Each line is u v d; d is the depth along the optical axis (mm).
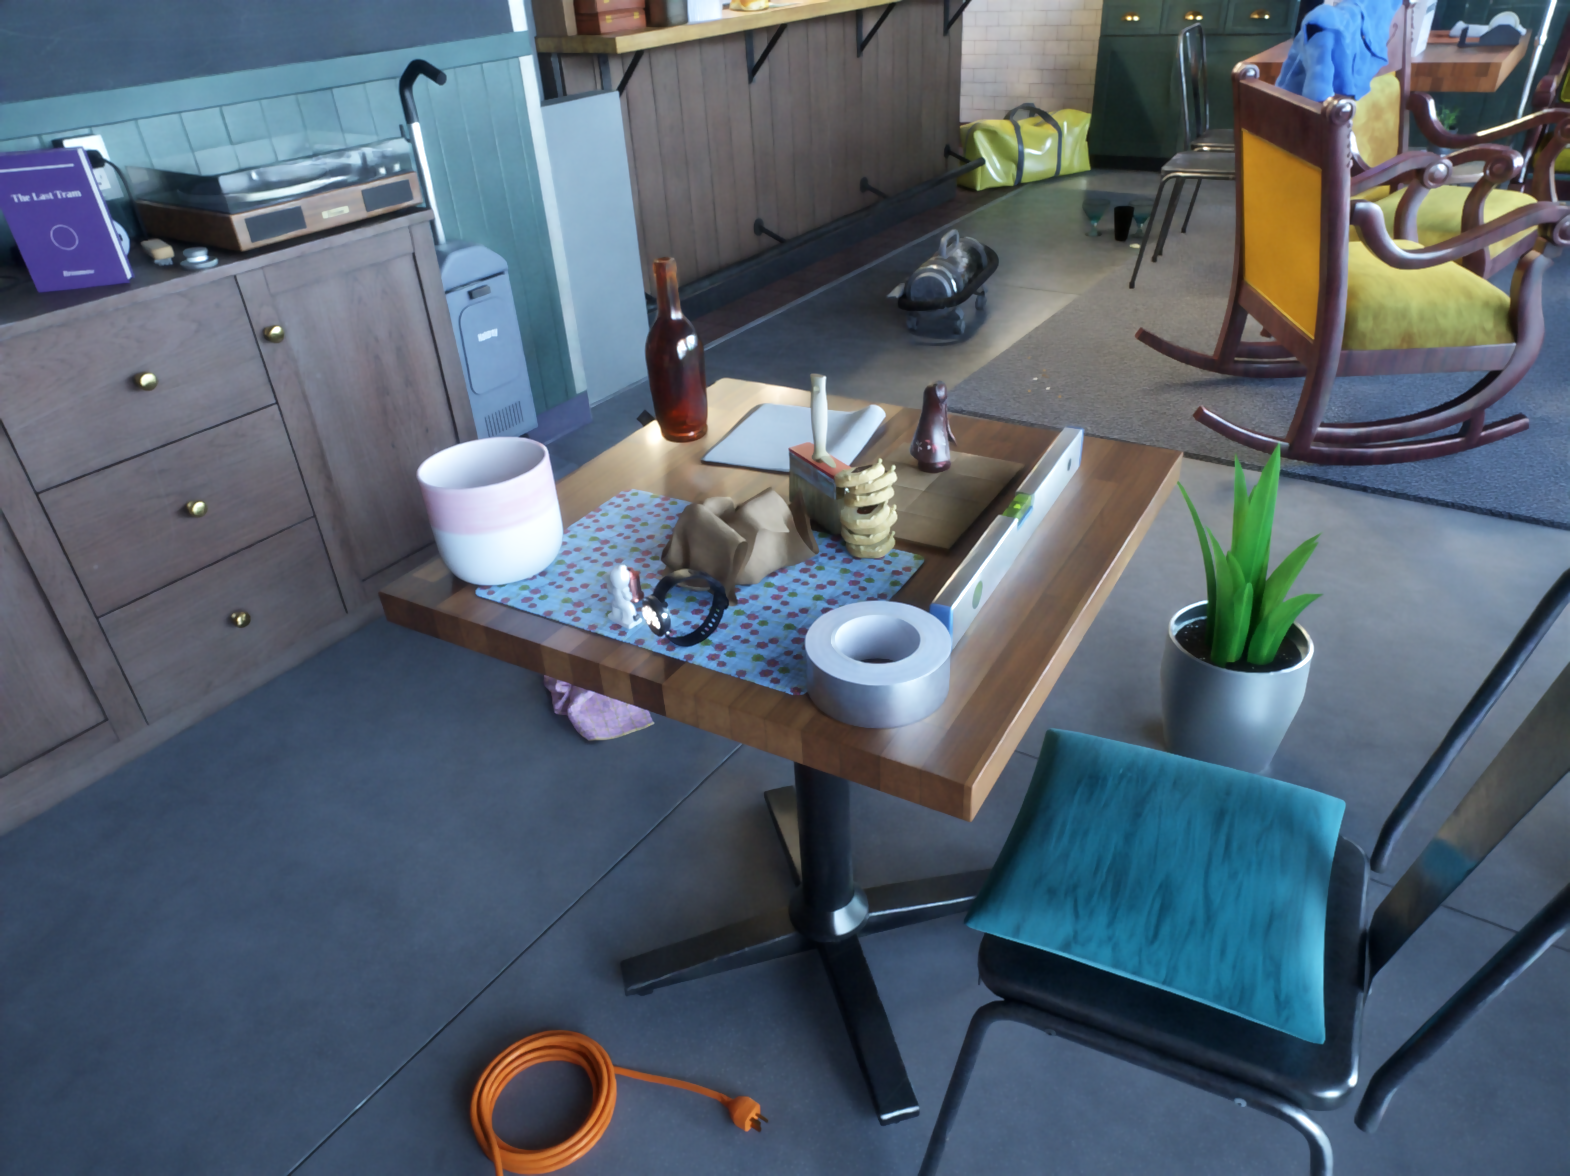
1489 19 5340
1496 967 797
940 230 5330
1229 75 5699
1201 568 2535
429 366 2453
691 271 4248
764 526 1094
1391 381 3377
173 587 2092
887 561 1174
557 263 3212
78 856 1932
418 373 2433
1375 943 1062
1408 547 2562
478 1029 1577
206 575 2140
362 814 1980
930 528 1225
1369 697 2102
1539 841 1770
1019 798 1917
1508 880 1706
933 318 3975
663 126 3911
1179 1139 1381
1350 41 3348
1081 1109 1421
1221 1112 1408
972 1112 1426
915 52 5182
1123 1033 1021
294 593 2312
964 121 7043
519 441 1210
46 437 1843
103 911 1817
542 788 2011
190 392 2020
